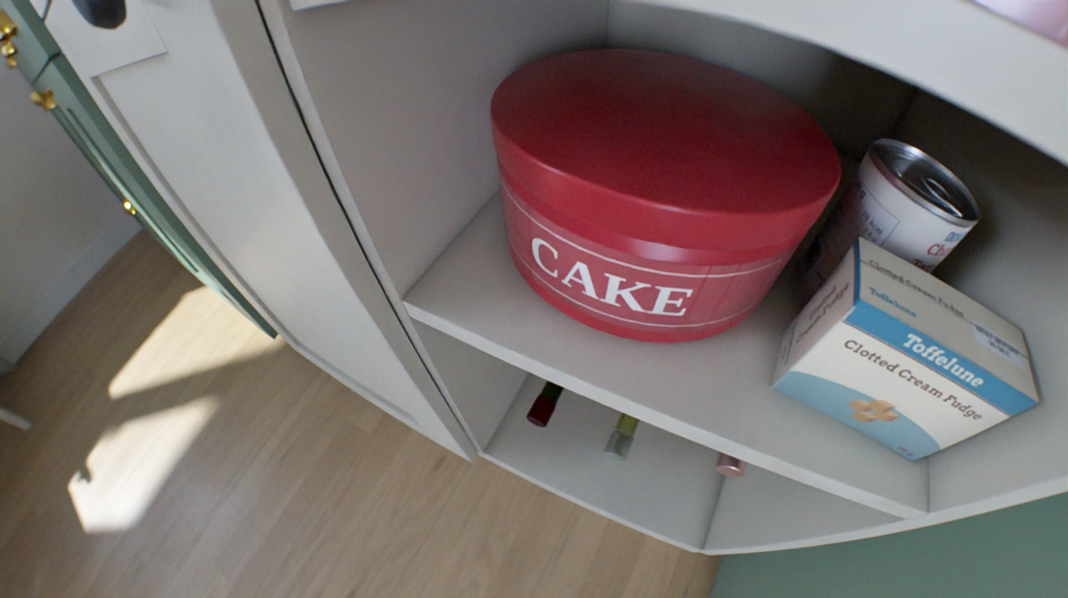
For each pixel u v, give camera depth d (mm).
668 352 208
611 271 173
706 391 192
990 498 99
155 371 732
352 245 195
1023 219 118
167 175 299
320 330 404
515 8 219
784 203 134
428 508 574
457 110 215
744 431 177
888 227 148
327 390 708
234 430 649
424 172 212
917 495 140
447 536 546
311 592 478
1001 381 94
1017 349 100
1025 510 106
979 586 112
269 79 116
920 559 165
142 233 1110
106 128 296
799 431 173
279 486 586
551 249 189
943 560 146
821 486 165
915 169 147
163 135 217
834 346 145
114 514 508
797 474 167
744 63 338
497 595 489
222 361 751
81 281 941
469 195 266
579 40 328
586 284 190
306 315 384
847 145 336
